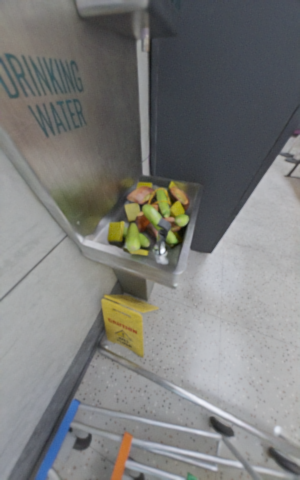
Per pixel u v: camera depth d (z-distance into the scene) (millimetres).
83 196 394
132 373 877
